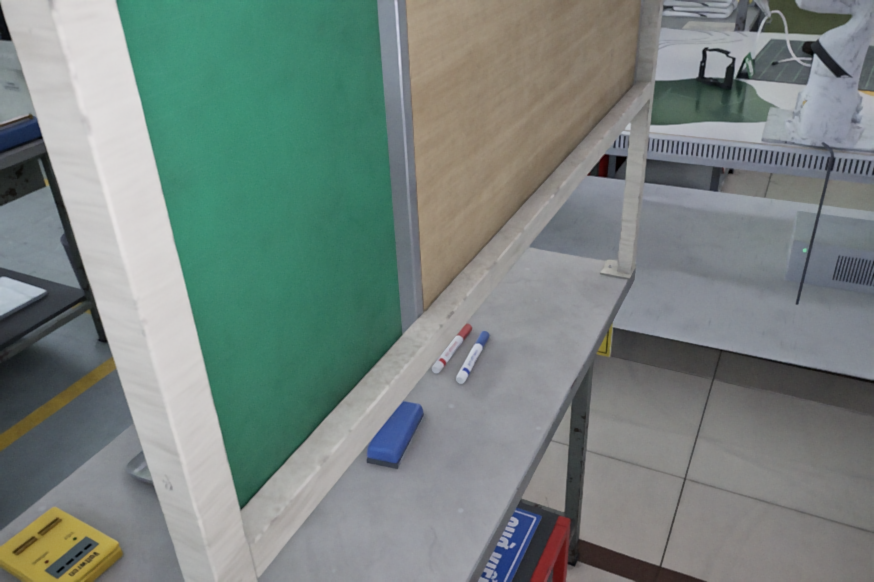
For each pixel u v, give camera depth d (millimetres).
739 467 2134
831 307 2402
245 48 405
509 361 1270
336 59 484
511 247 793
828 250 2451
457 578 896
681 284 2565
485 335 1314
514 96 787
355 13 493
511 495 1008
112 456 1106
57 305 2687
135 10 336
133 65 341
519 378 1228
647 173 3680
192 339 374
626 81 1243
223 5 384
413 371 626
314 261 507
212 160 399
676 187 3280
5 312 2625
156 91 356
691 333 2309
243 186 426
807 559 1854
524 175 866
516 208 864
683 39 2863
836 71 1802
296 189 472
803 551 1876
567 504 1777
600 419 2336
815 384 2441
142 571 924
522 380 1223
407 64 569
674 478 2108
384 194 576
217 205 410
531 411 1155
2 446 2342
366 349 599
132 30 337
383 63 566
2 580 921
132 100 312
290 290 488
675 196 3198
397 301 632
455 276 737
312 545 948
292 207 472
